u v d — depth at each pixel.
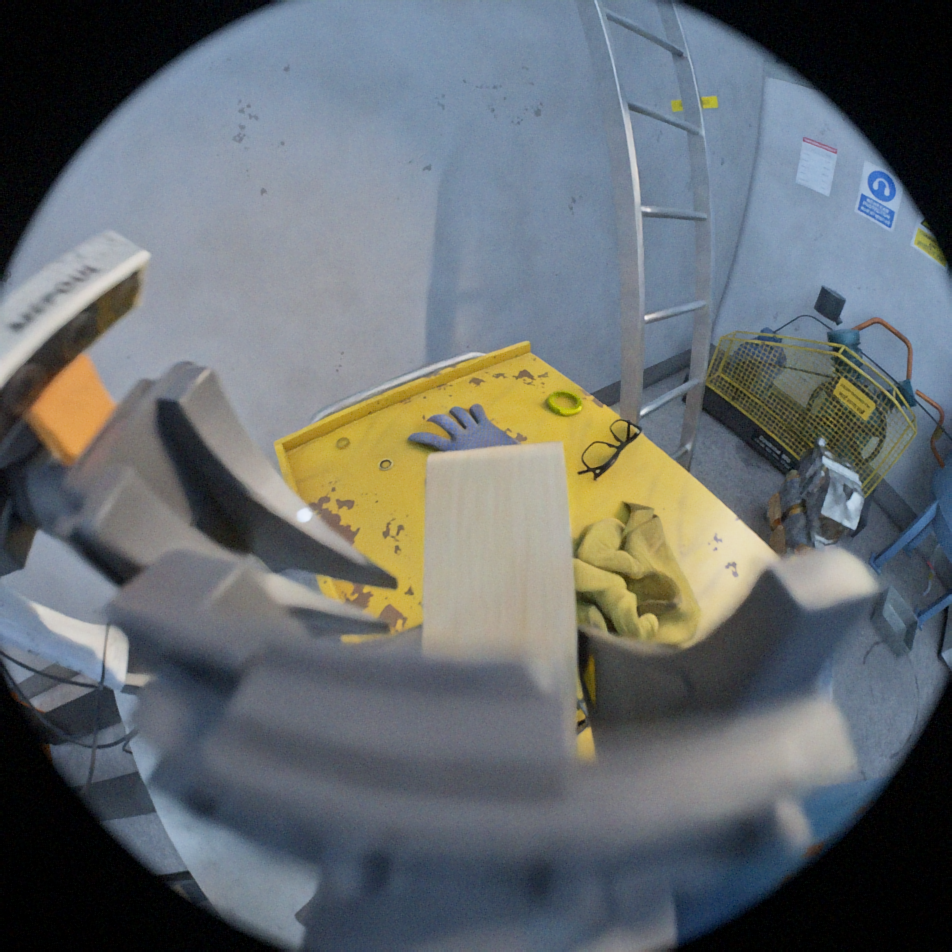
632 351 0.845
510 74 0.553
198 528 0.117
